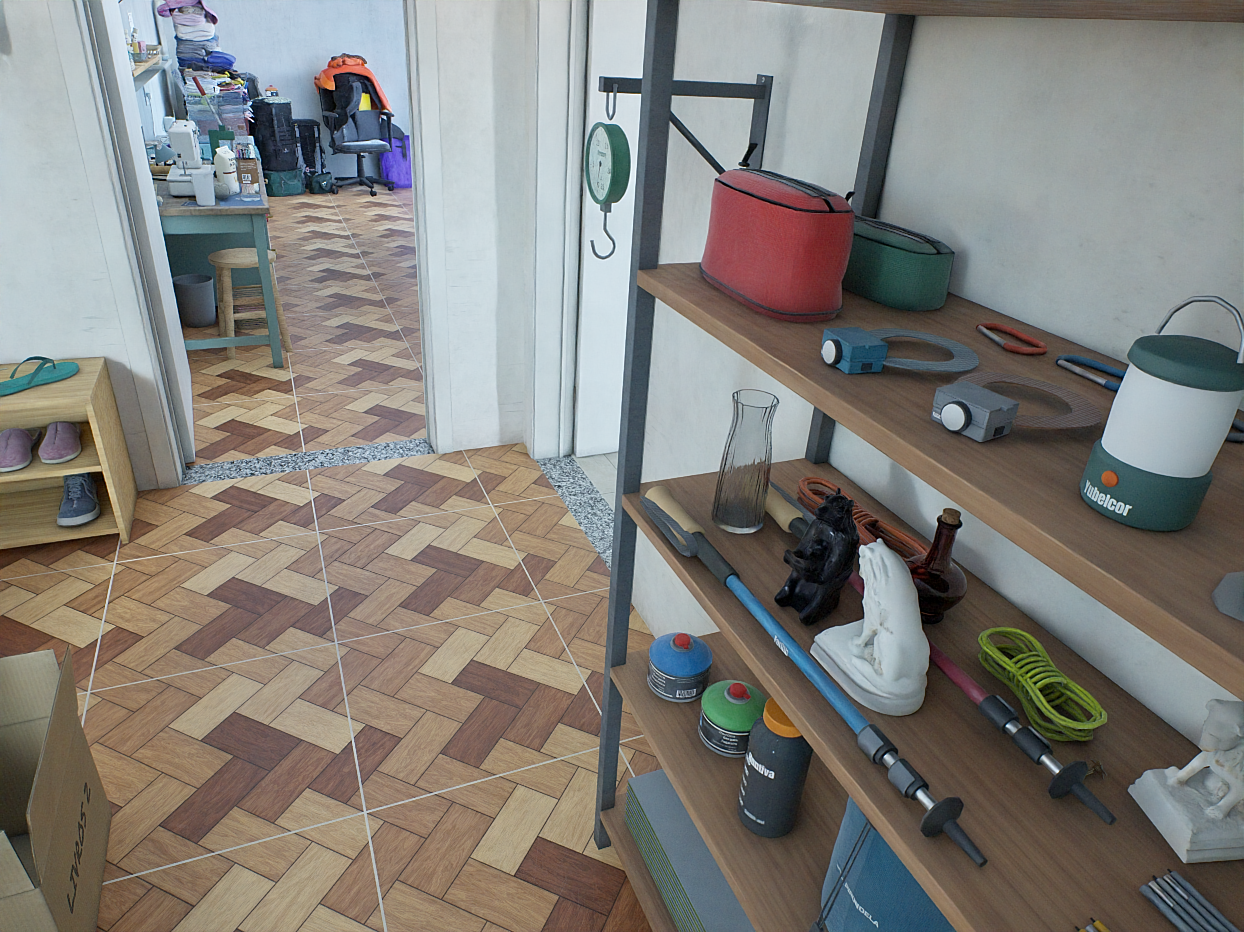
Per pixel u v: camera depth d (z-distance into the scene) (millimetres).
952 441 695
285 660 2148
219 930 1505
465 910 1572
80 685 2021
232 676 2084
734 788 1251
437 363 3050
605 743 1563
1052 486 633
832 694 888
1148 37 844
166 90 6575
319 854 1657
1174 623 490
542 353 3036
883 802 800
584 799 1819
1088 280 945
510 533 2754
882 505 1325
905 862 761
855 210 1249
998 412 688
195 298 4233
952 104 1093
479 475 3094
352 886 1600
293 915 1540
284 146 7381
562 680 2148
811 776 1281
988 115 1042
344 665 2146
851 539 1012
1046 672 924
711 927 1326
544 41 2549
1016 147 1011
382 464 3122
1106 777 845
